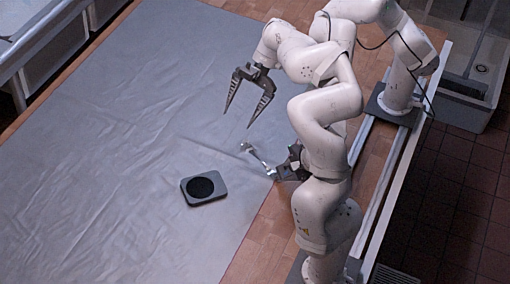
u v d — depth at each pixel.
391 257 2.778
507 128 3.361
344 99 1.377
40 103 2.143
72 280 1.709
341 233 1.470
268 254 1.803
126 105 2.161
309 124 1.357
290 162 1.892
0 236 1.786
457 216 2.950
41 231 1.805
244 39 2.437
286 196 1.945
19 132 2.049
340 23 1.706
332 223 1.465
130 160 2.000
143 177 1.958
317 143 1.362
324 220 1.409
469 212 2.973
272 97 1.795
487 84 3.382
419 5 3.638
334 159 1.382
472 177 3.117
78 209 1.864
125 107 2.155
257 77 1.791
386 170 2.003
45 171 1.950
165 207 1.888
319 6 2.612
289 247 1.823
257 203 1.919
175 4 2.558
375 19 1.756
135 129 2.089
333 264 1.600
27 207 1.857
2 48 2.209
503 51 3.569
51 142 2.030
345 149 1.400
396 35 1.855
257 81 1.793
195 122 2.128
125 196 1.906
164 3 2.558
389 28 1.867
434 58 1.902
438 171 3.129
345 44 1.704
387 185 1.999
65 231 1.811
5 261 1.734
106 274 1.727
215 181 1.942
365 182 2.002
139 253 1.778
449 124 3.353
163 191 1.927
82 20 2.640
